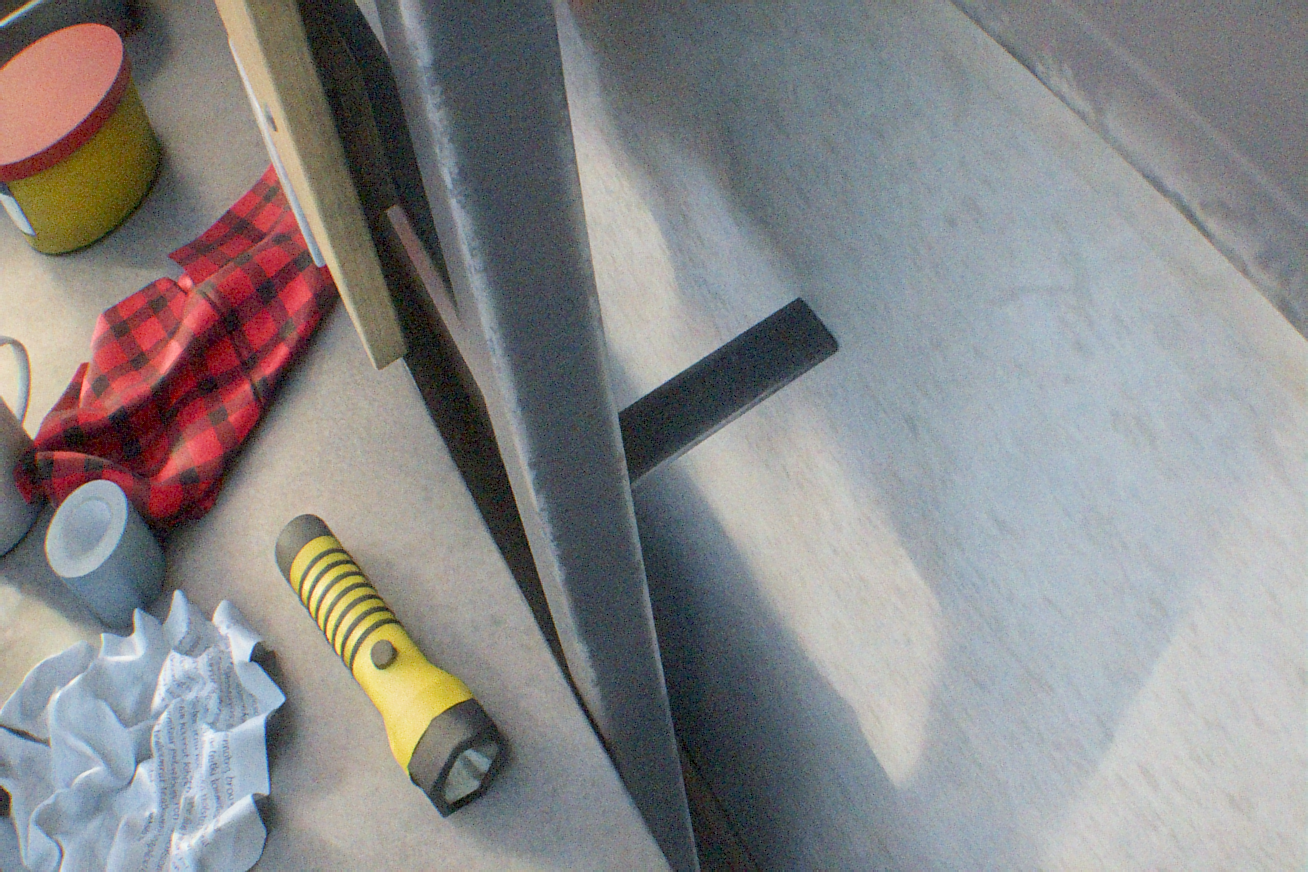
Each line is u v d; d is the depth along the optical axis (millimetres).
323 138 299
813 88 381
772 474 596
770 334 454
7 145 630
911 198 357
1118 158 247
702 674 1006
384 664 499
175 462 587
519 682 541
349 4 486
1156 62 62
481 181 274
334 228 321
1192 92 60
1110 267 284
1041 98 262
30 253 699
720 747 1088
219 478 598
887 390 433
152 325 651
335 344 652
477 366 360
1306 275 58
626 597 455
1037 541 379
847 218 401
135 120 699
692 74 465
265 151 746
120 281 682
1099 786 413
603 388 361
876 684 593
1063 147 263
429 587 567
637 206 605
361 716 528
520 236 295
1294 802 305
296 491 596
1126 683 365
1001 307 338
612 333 770
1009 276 328
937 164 335
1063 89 71
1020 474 371
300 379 638
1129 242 274
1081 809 435
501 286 302
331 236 322
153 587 554
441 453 611
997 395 363
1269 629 286
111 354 630
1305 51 52
